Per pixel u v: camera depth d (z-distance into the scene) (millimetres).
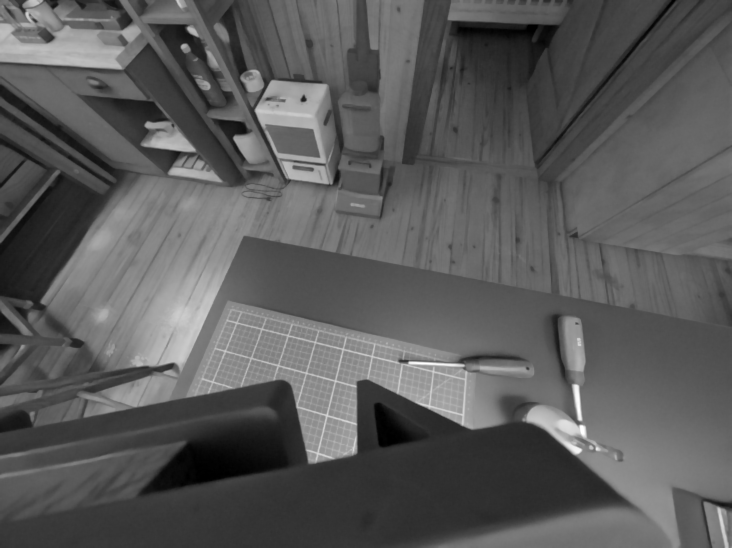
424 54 1038
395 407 63
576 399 330
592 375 350
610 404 335
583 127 1187
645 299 1208
